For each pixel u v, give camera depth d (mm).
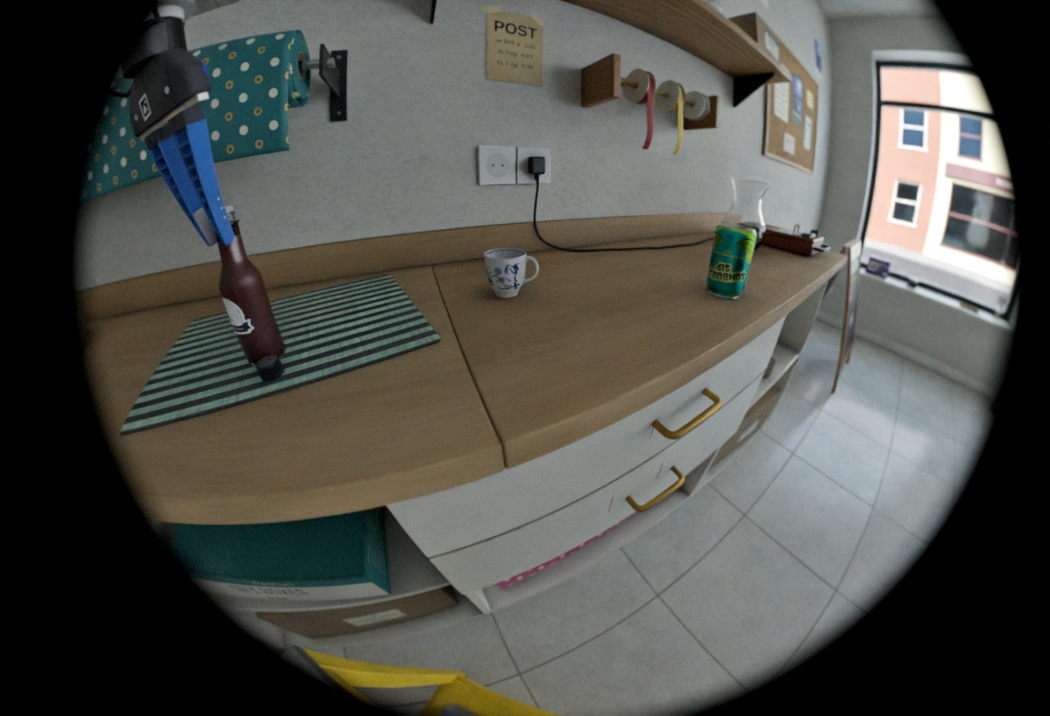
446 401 213
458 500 210
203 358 204
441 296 420
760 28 588
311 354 250
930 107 912
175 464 89
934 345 1042
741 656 265
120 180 145
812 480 736
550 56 554
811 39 1149
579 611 483
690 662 294
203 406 147
